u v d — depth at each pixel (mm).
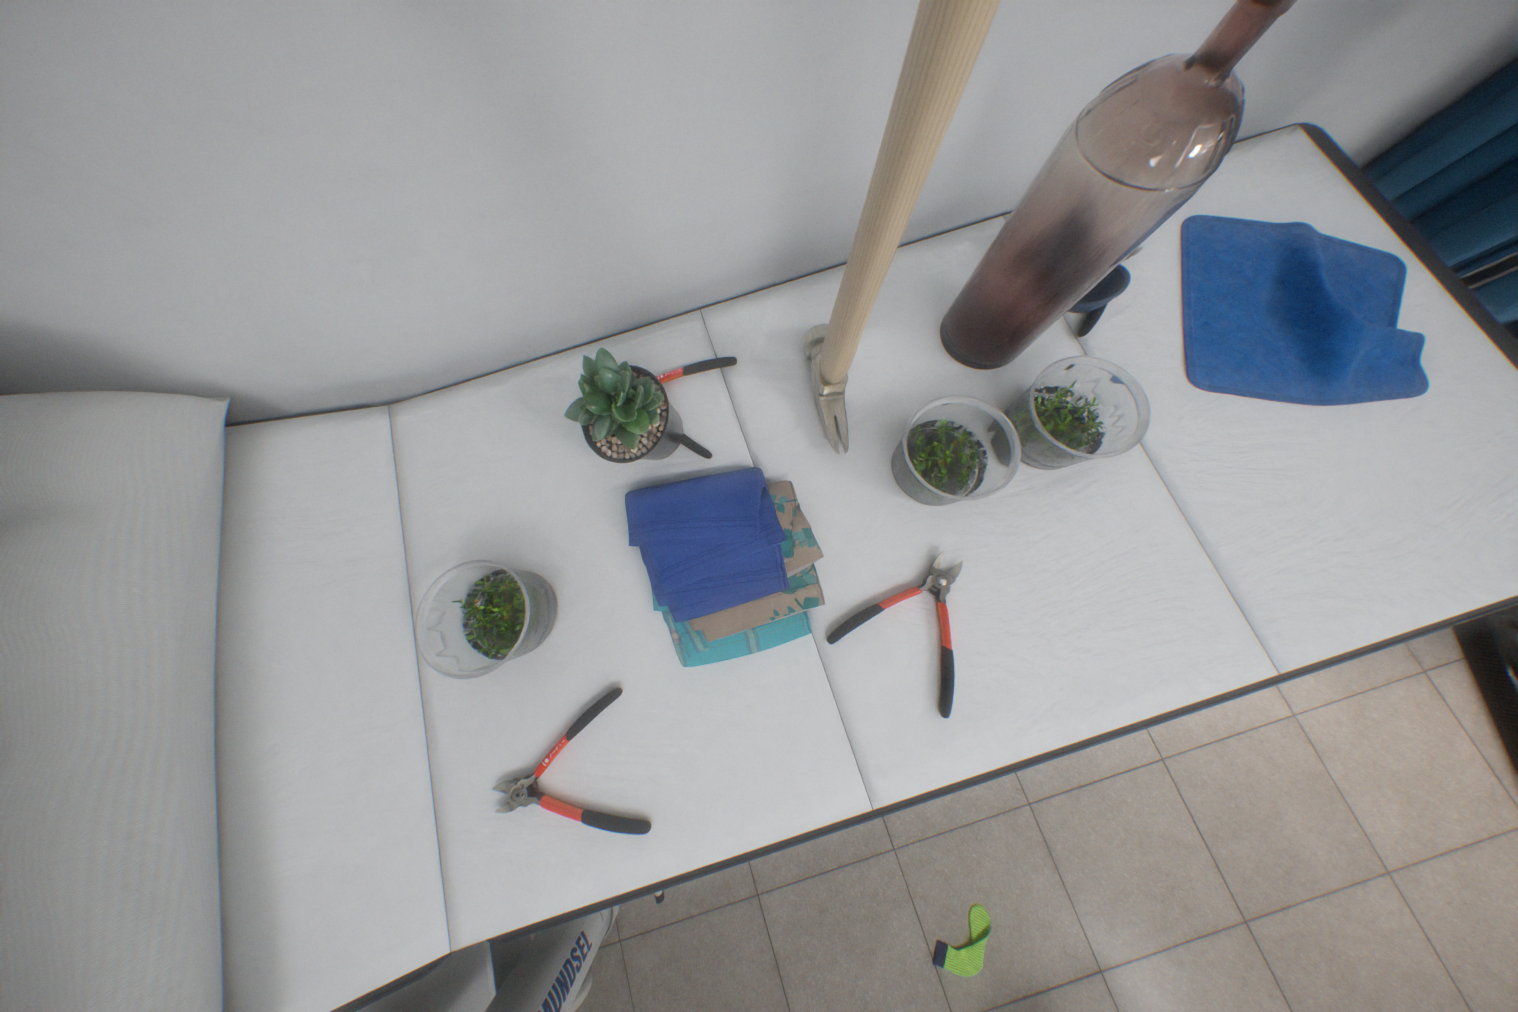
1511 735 898
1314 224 383
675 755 310
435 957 285
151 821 235
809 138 297
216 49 180
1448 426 333
